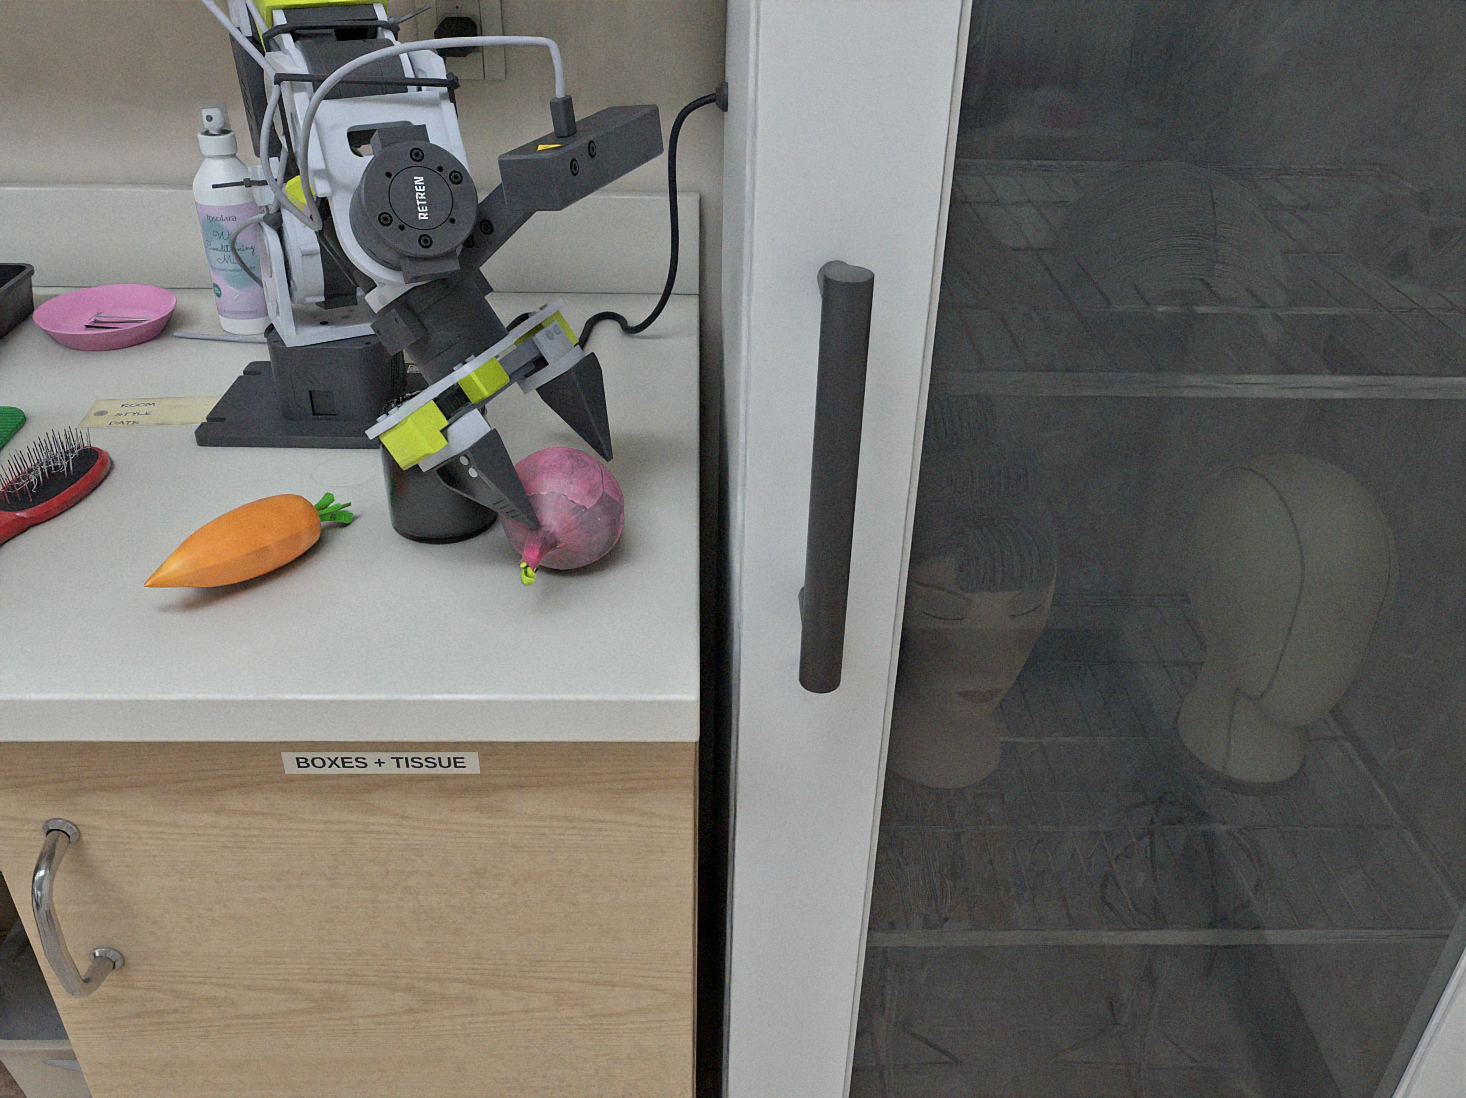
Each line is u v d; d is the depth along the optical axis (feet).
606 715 2.149
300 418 2.915
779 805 2.497
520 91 3.496
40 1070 3.706
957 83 1.786
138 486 2.703
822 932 2.697
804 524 2.153
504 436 2.942
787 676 2.326
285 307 2.754
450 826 2.413
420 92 2.144
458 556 2.494
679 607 2.360
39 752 2.290
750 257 1.973
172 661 2.185
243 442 2.858
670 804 2.398
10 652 2.197
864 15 1.722
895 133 1.808
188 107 3.497
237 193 3.229
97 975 2.512
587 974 2.648
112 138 3.536
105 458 2.743
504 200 2.101
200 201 3.238
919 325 1.965
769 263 1.906
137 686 2.125
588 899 2.529
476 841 2.436
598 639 2.268
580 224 3.633
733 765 2.590
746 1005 2.817
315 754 2.307
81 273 3.673
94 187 3.554
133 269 3.670
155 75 3.450
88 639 2.234
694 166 3.618
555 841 2.441
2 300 3.324
